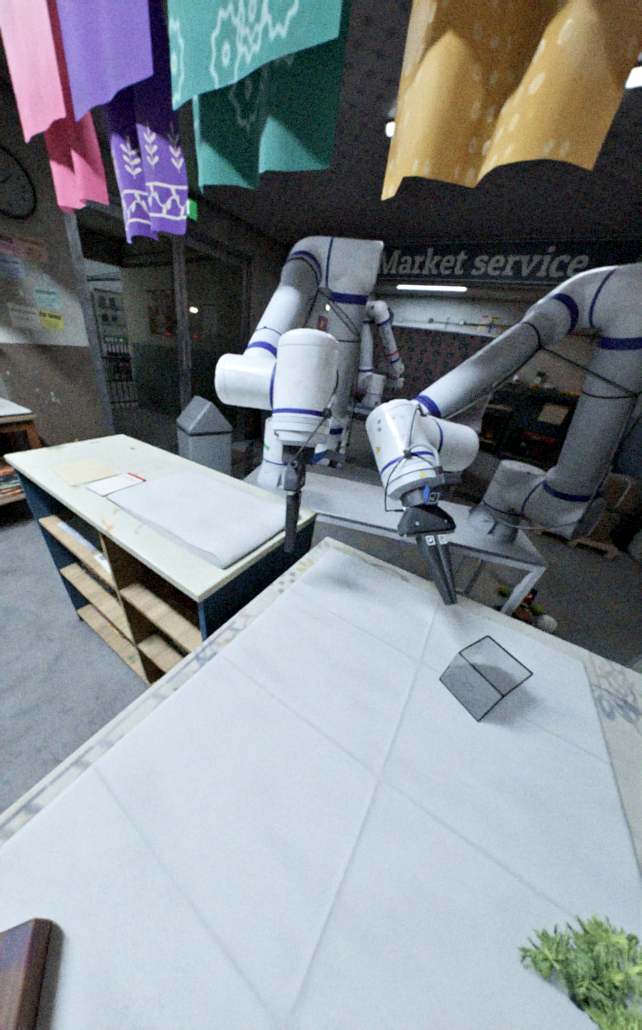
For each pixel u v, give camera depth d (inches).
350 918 9.48
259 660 17.93
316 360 16.78
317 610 22.03
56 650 49.10
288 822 11.54
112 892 9.36
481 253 101.19
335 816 11.86
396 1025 7.79
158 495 30.15
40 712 40.61
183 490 31.73
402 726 15.36
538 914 9.88
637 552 99.30
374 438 21.04
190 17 16.01
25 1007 6.88
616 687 18.62
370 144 63.81
